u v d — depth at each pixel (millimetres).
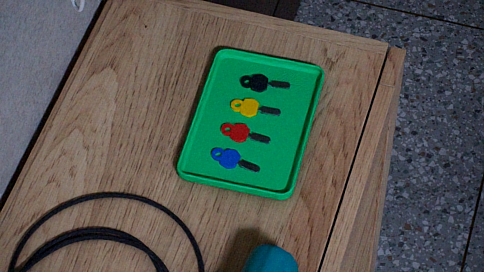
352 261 1368
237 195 1246
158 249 1210
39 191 1253
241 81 1324
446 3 2736
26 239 1214
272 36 1370
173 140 1288
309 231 1220
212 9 1395
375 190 1454
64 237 1215
